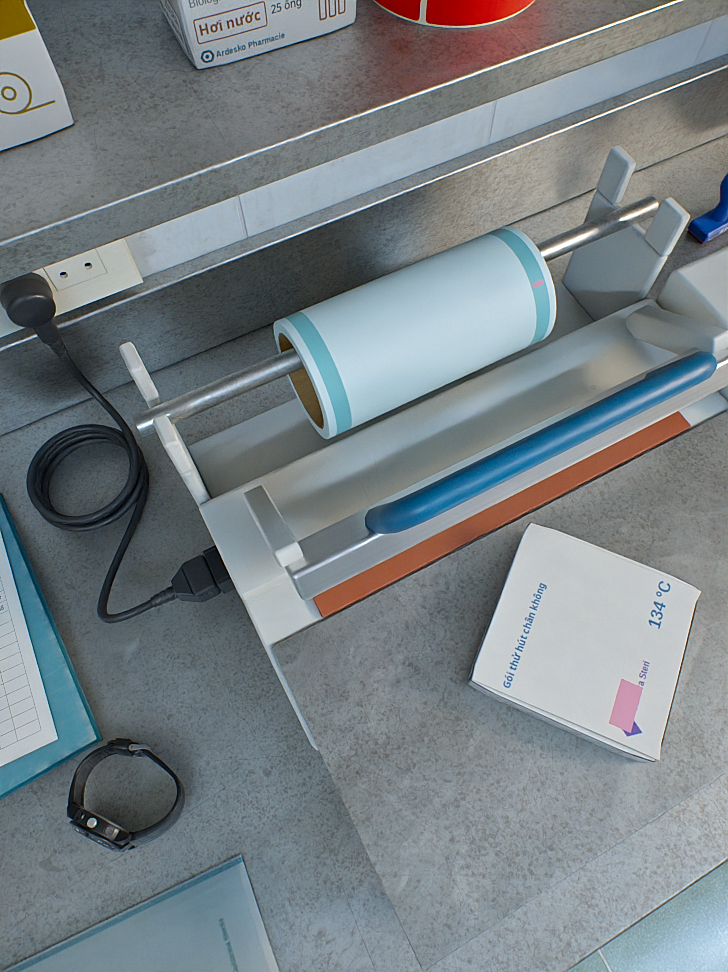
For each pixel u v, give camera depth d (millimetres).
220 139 305
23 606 537
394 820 418
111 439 606
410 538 428
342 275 664
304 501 498
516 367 548
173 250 564
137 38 337
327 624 470
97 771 499
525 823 418
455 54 331
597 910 461
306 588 413
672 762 432
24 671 515
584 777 429
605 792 425
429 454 514
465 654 461
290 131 307
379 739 438
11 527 579
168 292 574
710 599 477
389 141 579
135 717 515
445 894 402
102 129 308
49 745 493
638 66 651
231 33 316
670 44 647
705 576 485
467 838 414
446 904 399
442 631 468
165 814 486
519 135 642
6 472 604
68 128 309
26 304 478
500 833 415
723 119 759
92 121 311
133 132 307
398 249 673
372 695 450
